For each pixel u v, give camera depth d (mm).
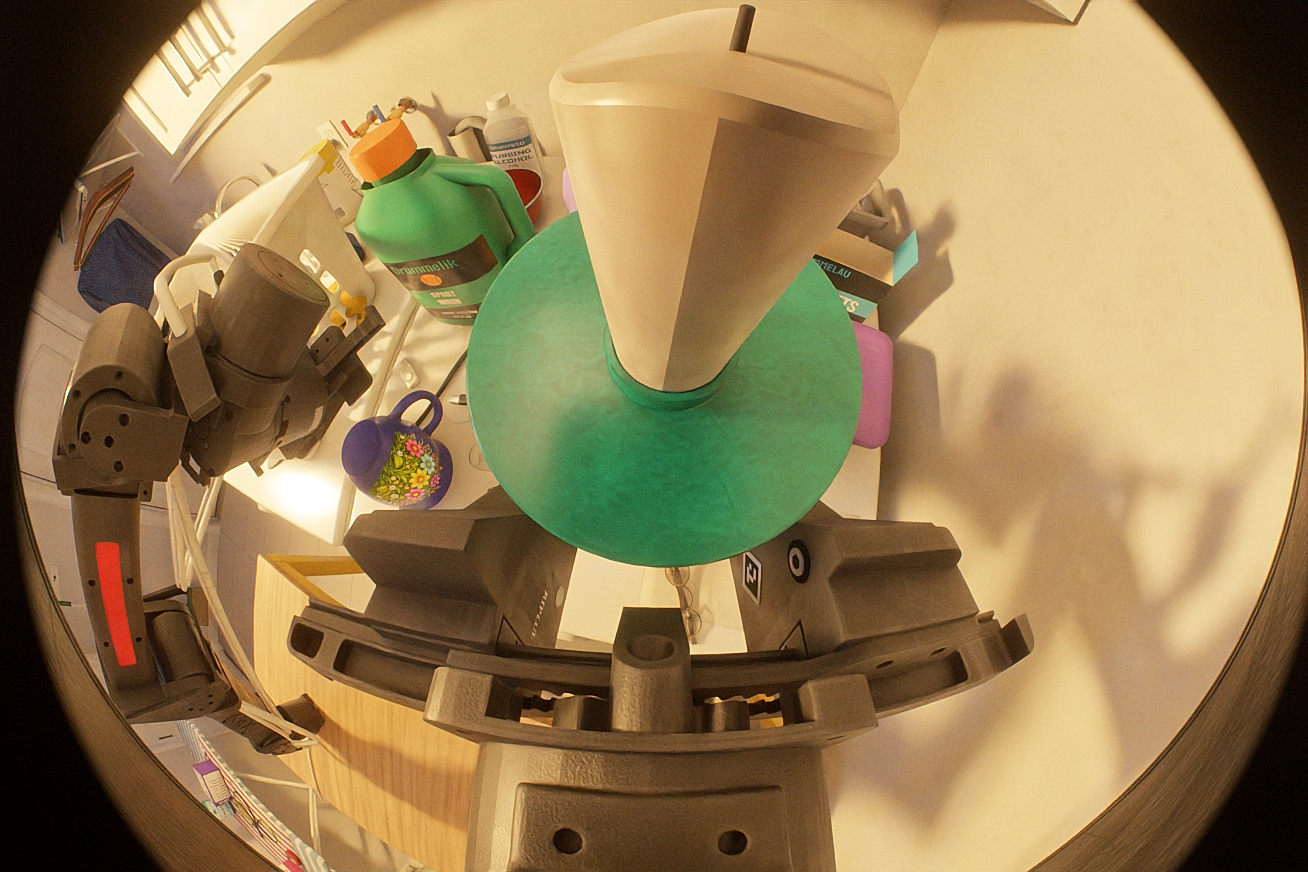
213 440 88
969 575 264
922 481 376
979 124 213
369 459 288
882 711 52
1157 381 88
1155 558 81
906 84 326
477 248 316
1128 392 114
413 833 265
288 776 685
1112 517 123
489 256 338
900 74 311
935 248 362
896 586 52
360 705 311
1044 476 195
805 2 237
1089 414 152
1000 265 244
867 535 53
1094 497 142
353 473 284
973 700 203
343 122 371
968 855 107
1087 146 87
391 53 288
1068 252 152
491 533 57
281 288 87
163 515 796
